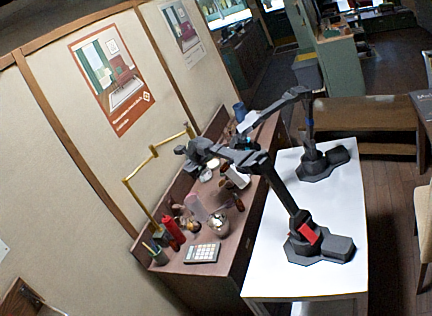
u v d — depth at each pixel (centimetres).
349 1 562.9
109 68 141.2
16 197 89.0
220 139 218.5
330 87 365.3
